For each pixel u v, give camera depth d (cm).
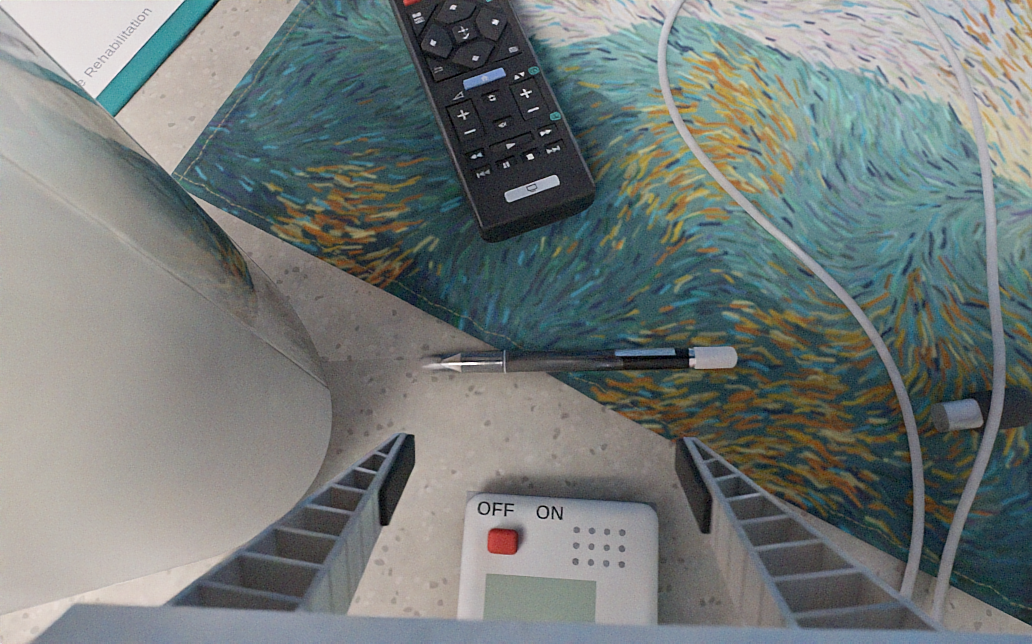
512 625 6.8
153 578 24.7
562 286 27.0
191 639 6.6
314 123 29.4
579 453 25.3
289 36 30.7
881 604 10.1
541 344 26.4
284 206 28.3
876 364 25.6
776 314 26.3
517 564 22.1
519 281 27.1
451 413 25.9
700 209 27.7
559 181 26.0
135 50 30.6
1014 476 24.2
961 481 24.2
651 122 28.8
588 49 29.8
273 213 28.3
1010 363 25.4
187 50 30.9
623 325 26.5
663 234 27.4
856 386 25.4
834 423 25.1
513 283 27.1
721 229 27.4
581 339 26.4
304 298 27.4
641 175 28.2
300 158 28.9
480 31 28.2
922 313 26.1
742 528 12.5
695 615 23.6
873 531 24.0
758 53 29.5
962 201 27.2
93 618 6.9
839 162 27.9
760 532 12.8
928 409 25.1
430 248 27.6
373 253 27.6
